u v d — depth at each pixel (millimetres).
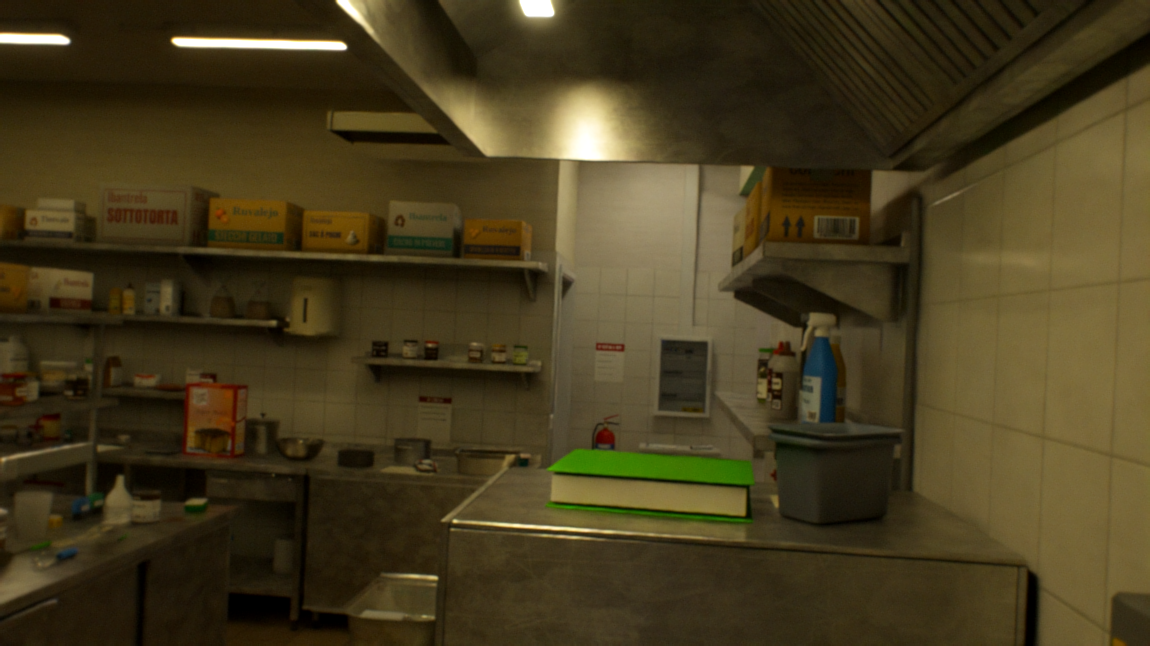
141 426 6166
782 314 3444
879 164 1900
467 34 1830
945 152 1712
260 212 5729
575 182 7033
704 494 1475
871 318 2430
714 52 1932
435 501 5248
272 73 5775
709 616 1334
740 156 1924
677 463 1651
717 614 1333
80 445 4076
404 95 1480
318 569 5330
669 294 7129
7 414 3482
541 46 1963
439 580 1368
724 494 1471
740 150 1924
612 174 7191
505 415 5961
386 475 5270
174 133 6188
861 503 1508
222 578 4080
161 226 5756
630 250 7171
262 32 4804
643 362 7138
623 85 1947
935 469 1815
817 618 1321
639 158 1942
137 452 5580
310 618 5568
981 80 1333
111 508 3975
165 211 5755
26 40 5314
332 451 6020
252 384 6106
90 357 6203
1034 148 1398
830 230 2073
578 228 7207
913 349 1969
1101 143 1182
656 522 1423
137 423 6169
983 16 1211
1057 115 1320
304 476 5339
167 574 3613
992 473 1508
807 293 2754
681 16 1939
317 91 6109
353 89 6077
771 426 1542
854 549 1318
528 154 1962
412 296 6024
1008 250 1484
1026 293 1402
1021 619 1297
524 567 1357
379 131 5285
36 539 3386
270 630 5320
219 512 3999
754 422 2290
